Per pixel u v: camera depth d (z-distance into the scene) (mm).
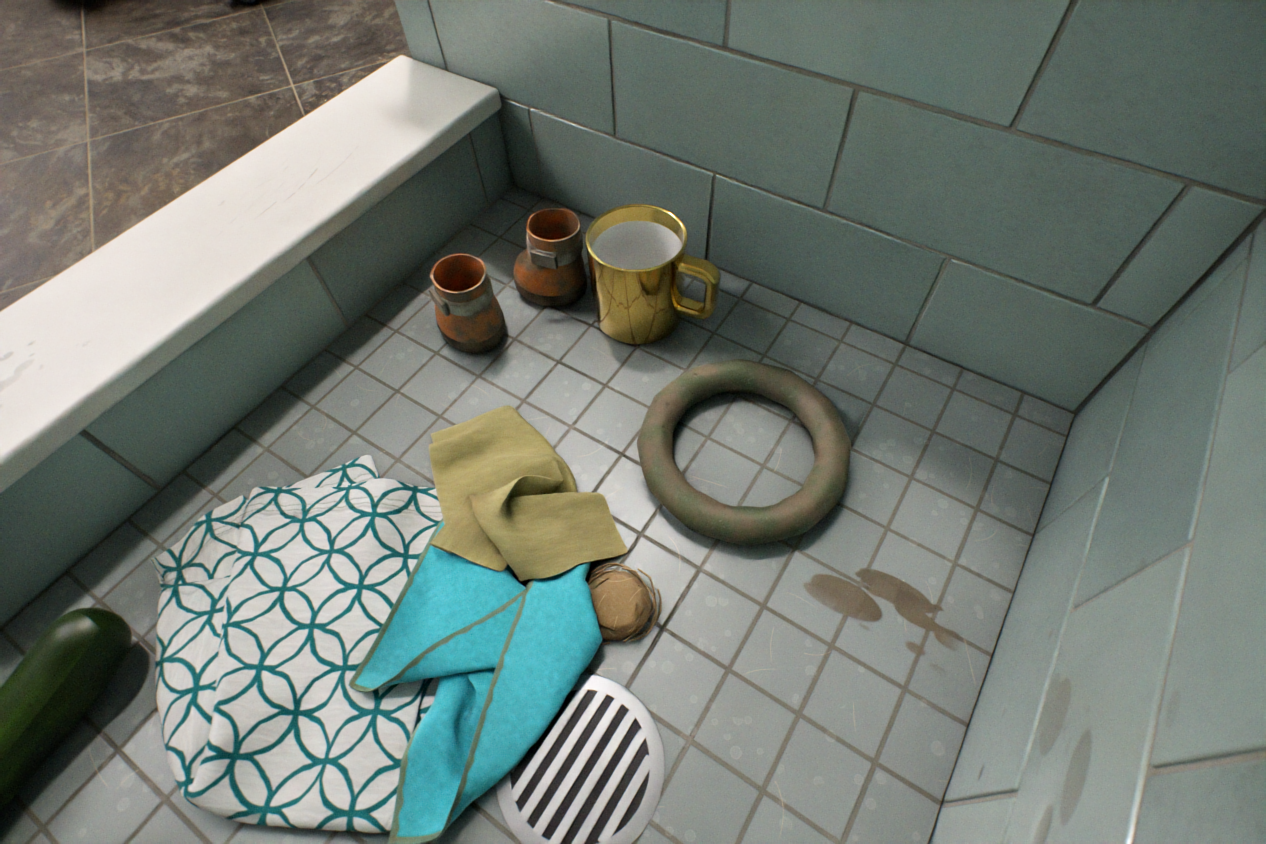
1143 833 204
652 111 534
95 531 477
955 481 490
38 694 382
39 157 1286
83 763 403
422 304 611
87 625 396
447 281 545
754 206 547
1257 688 189
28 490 426
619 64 519
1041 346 492
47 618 455
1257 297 316
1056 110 375
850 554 461
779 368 524
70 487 448
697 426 525
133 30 1567
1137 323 440
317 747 396
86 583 468
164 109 1368
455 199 639
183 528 490
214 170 1243
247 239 503
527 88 593
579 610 419
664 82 508
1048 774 277
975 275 479
